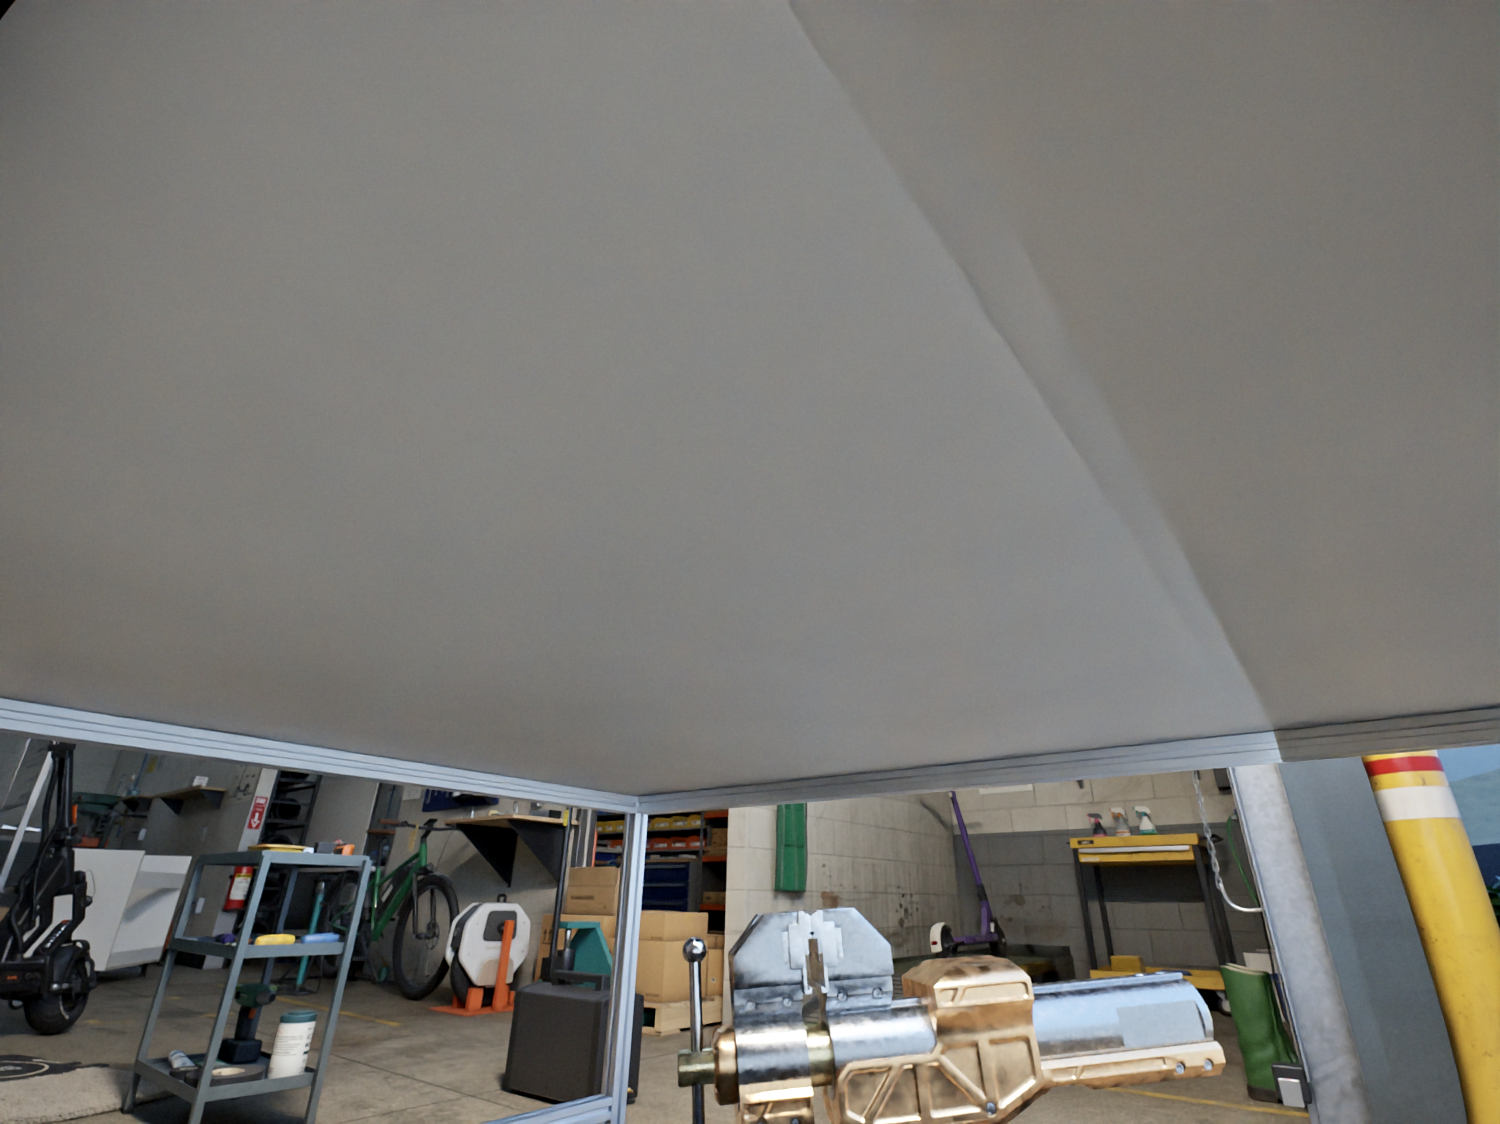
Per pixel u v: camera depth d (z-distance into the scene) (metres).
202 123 0.209
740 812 3.725
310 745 1.098
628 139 0.212
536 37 0.187
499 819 4.192
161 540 0.459
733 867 3.634
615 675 0.727
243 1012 2.088
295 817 6.322
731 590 0.523
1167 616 0.561
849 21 0.183
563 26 0.184
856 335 0.285
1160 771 1.009
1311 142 0.210
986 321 0.277
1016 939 5.062
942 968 1.556
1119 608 0.546
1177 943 4.491
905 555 0.467
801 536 0.444
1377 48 0.186
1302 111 0.202
